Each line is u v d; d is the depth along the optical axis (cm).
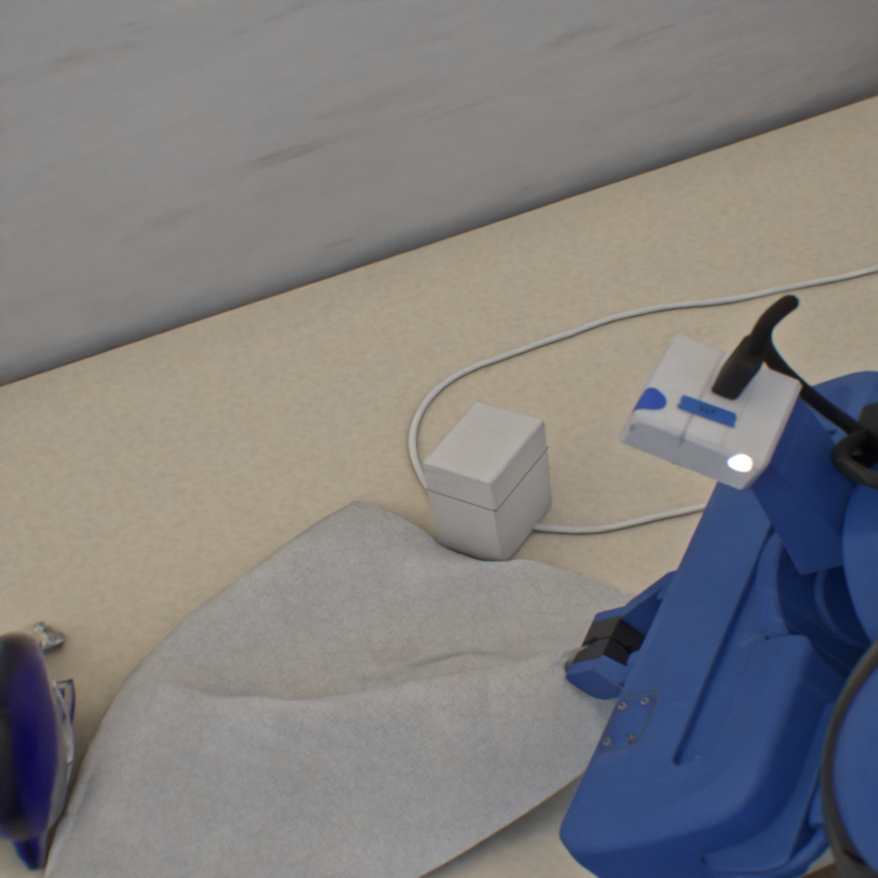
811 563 47.8
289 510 73.3
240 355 80.9
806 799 45.1
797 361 77.3
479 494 66.3
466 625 67.6
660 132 88.4
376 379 78.8
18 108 71.4
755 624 50.7
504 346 79.7
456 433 67.4
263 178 79.6
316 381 79.1
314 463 75.2
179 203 78.6
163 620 69.4
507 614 67.9
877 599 44.6
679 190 87.2
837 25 88.1
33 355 81.6
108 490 75.1
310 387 78.8
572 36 81.2
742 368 43.5
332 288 83.9
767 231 84.2
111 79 72.3
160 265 80.8
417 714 59.2
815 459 45.9
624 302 81.3
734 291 81.2
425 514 72.4
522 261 84.2
